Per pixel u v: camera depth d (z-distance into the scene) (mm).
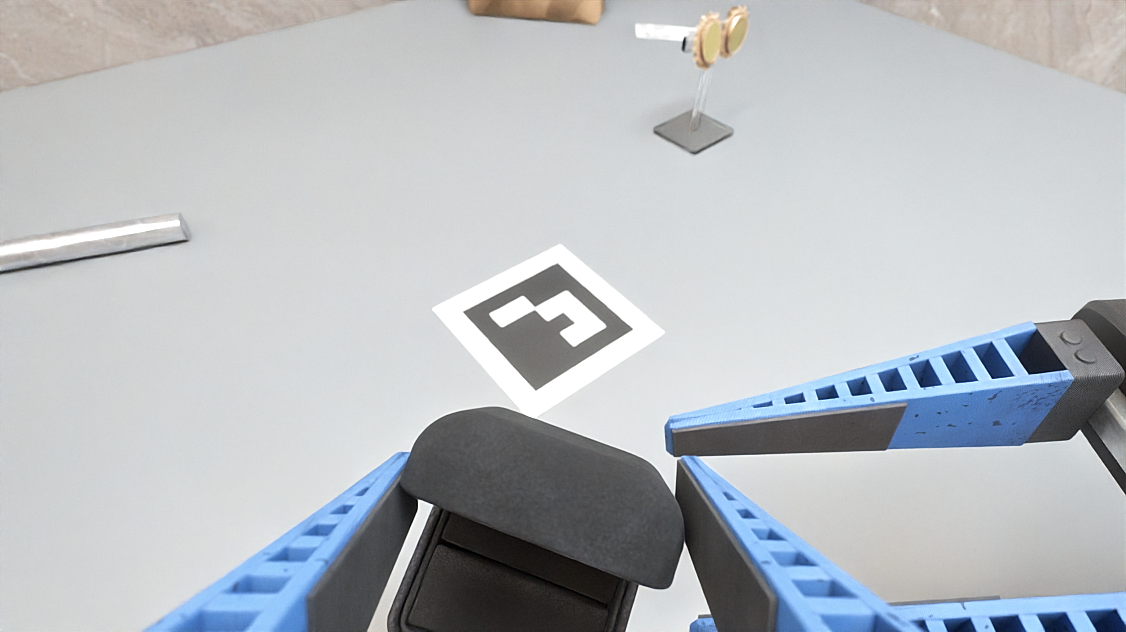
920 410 154
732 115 495
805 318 338
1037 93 548
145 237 345
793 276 362
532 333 321
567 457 121
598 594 157
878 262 374
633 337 322
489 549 160
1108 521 261
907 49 604
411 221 382
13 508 244
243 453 265
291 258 353
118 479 254
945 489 268
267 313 322
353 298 333
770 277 360
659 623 225
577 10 599
